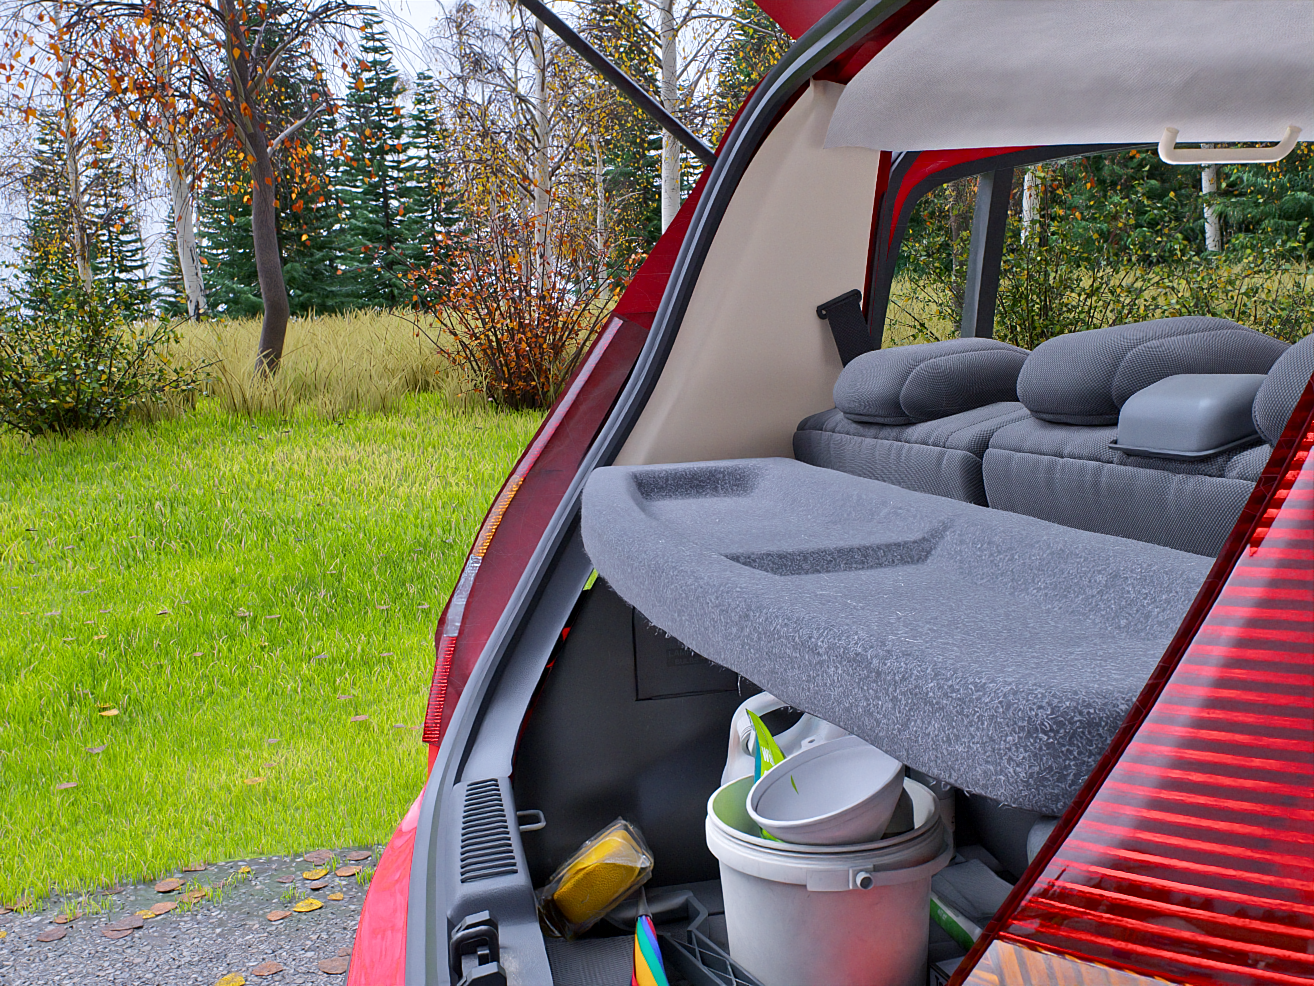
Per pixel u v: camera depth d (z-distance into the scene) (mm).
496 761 1299
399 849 1320
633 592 816
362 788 3382
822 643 538
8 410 8949
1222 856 284
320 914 2614
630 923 1325
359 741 3765
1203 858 282
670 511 1258
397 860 1290
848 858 1070
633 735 1471
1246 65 1428
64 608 5458
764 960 1120
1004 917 266
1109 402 890
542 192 12175
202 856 2912
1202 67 1422
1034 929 267
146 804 3346
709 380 1495
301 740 3784
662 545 808
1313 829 294
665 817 1446
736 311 1473
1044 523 836
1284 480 271
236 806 3228
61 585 5825
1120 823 272
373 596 5155
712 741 1481
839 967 1093
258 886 2775
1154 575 652
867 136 1414
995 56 1339
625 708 1466
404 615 5017
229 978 2347
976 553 836
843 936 1087
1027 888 266
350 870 2835
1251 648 275
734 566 718
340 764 3550
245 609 5123
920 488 1157
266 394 10522
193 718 4008
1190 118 1489
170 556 6060
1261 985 239
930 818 1122
